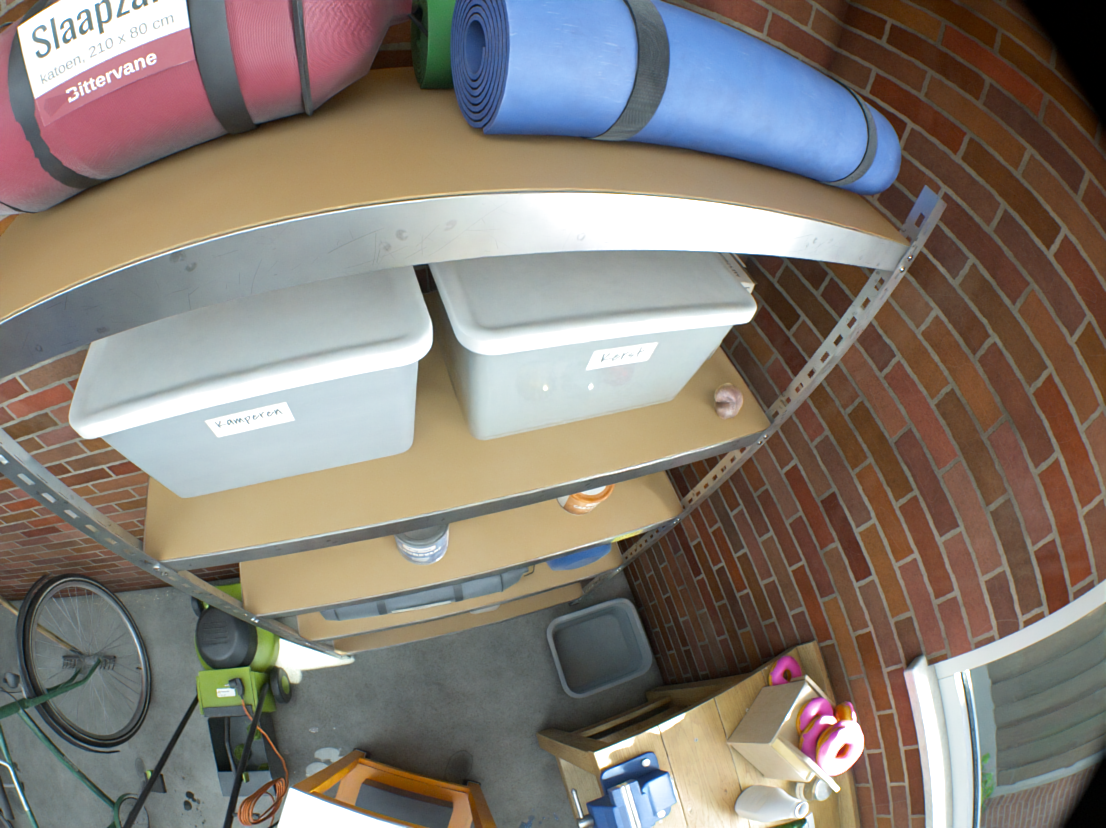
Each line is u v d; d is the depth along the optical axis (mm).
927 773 328
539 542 900
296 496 543
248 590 808
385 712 1484
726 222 252
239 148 256
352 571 848
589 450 600
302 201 201
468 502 551
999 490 330
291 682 1515
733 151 267
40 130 139
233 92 199
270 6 154
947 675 403
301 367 372
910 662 496
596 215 234
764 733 628
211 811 1155
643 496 966
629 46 177
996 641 300
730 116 222
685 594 1375
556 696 1542
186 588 566
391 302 427
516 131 240
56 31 90
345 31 197
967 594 384
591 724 1477
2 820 655
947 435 442
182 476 476
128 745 1236
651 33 172
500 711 1507
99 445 825
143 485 1005
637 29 170
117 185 242
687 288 475
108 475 924
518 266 470
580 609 1740
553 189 217
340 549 871
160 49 143
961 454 413
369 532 542
